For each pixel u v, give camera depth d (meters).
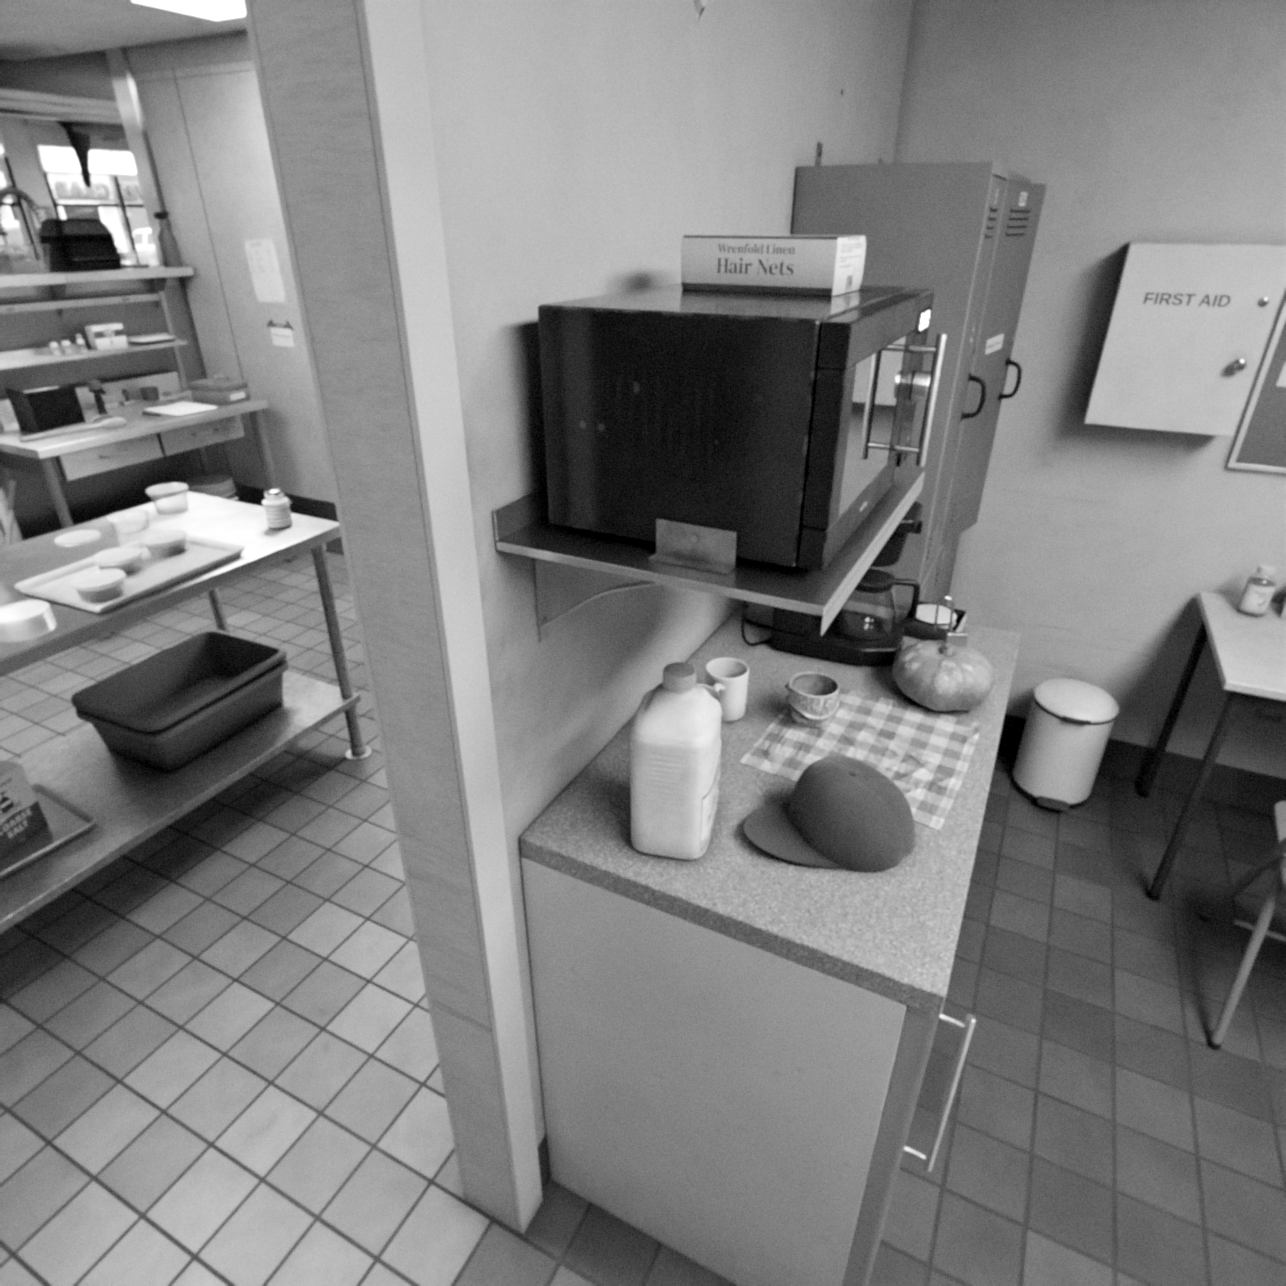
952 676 1.469
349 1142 1.708
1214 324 2.060
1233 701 1.997
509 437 0.984
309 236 0.787
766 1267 1.405
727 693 1.457
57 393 3.515
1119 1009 1.996
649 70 1.086
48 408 3.499
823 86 1.696
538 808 1.258
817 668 1.669
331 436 0.887
